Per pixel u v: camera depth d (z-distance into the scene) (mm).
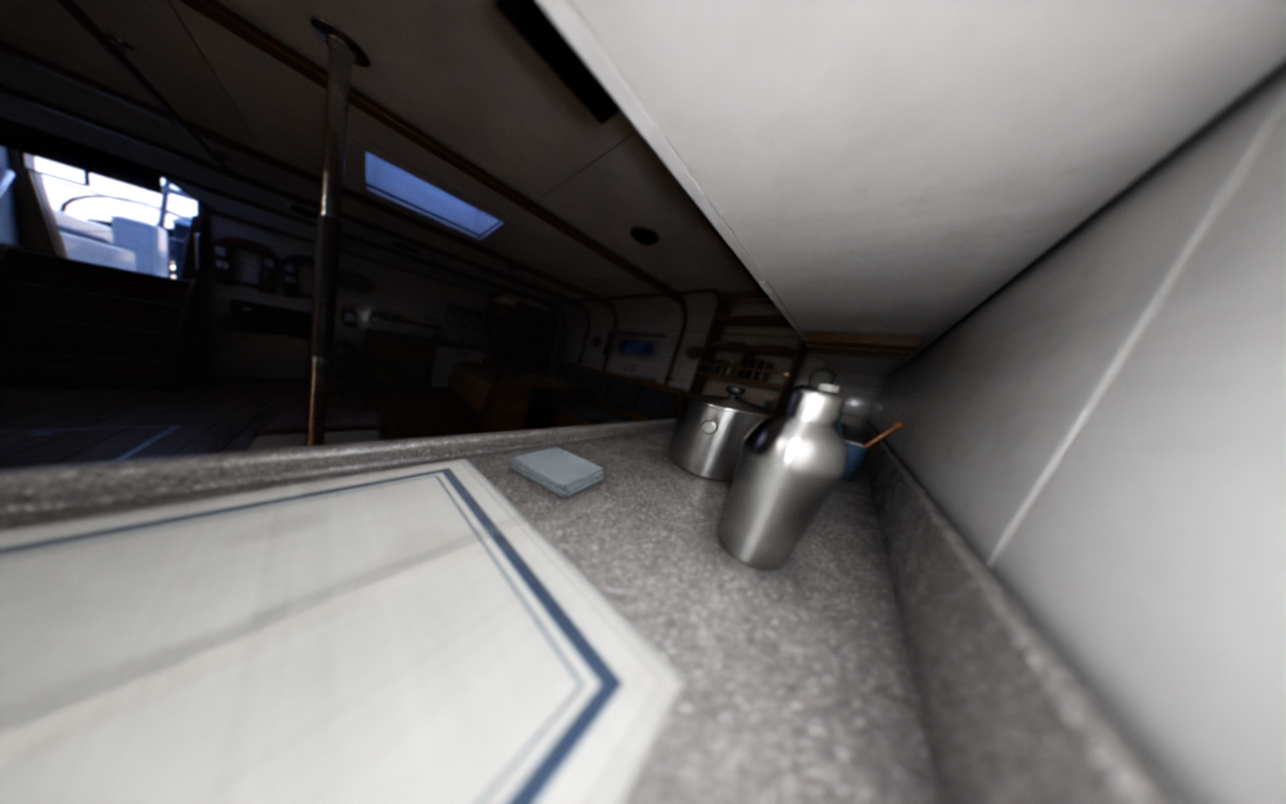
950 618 141
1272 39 109
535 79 665
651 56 155
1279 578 65
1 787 73
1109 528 105
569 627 144
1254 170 112
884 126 170
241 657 108
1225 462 82
